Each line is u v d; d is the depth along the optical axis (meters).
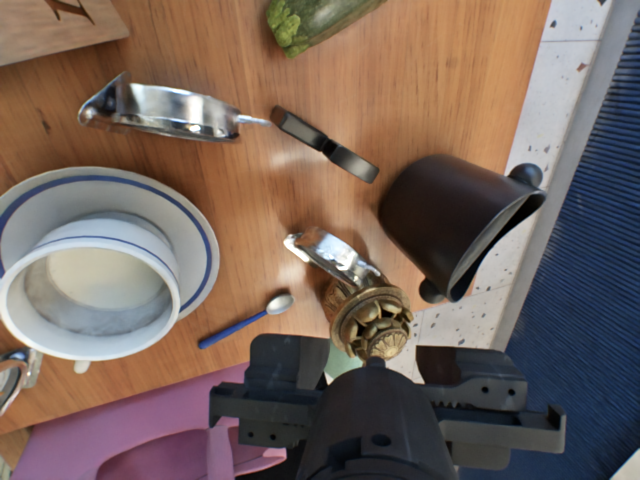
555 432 0.140
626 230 1.238
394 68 0.254
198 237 0.252
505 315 1.942
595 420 1.506
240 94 0.226
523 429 0.141
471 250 0.258
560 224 1.483
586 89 1.291
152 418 0.369
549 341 1.661
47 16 0.144
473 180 0.241
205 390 0.410
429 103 0.279
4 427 0.293
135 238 0.199
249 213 0.272
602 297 1.368
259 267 0.302
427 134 0.294
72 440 0.358
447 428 0.146
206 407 0.395
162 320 0.229
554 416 0.144
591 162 1.309
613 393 1.403
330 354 0.572
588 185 1.343
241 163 0.249
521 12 0.267
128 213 0.234
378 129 0.275
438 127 0.294
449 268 0.224
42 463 0.345
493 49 0.275
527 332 1.791
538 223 1.611
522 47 0.283
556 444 0.140
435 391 0.152
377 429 0.100
